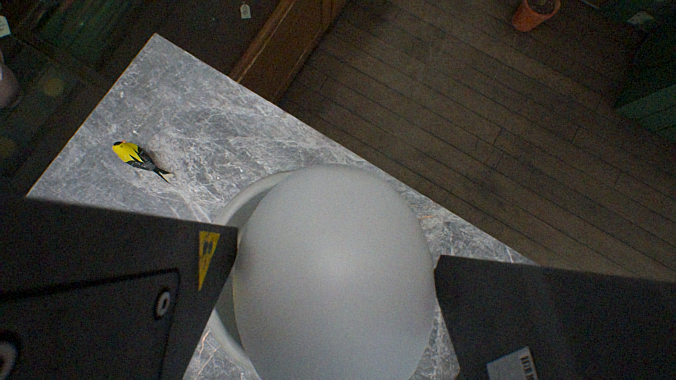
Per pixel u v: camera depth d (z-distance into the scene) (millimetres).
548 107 1286
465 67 1310
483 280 72
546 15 1216
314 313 73
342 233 77
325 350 73
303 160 353
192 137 356
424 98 1286
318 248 76
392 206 87
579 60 1321
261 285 79
